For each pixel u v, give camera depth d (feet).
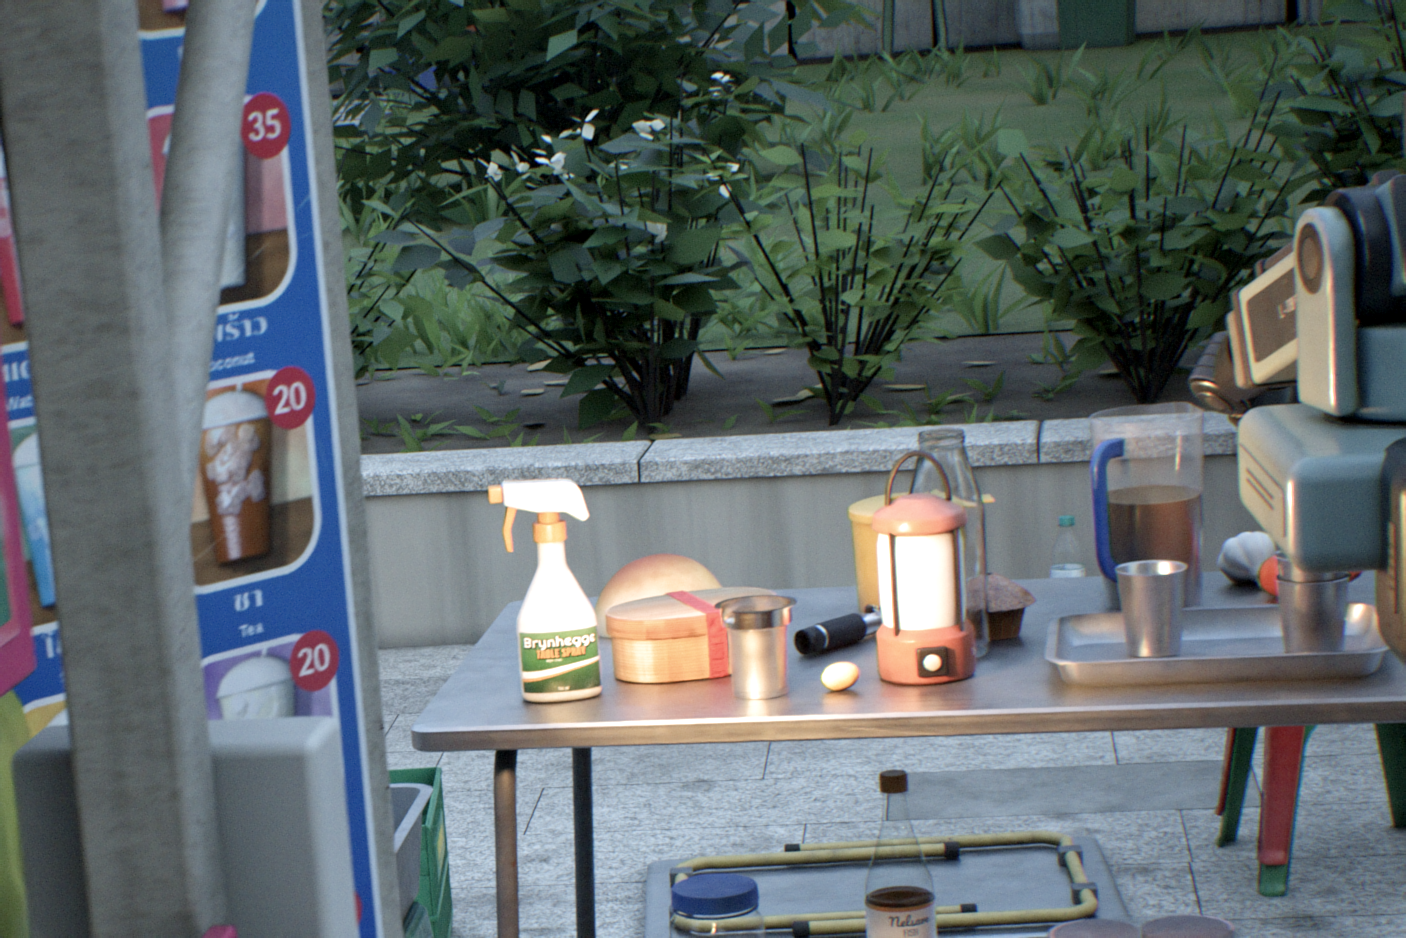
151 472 3.052
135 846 3.138
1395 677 10.854
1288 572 10.947
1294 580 10.939
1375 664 10.870
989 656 11.612
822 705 11.162
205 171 3.390
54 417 3.055
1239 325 9.838
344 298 4.587
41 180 3.004
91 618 3.094
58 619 3.103
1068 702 10.915
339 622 4.650
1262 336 9.678
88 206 3.001
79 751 3.128
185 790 3.119
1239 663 10.928
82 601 3.092
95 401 3.043
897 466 11.263
